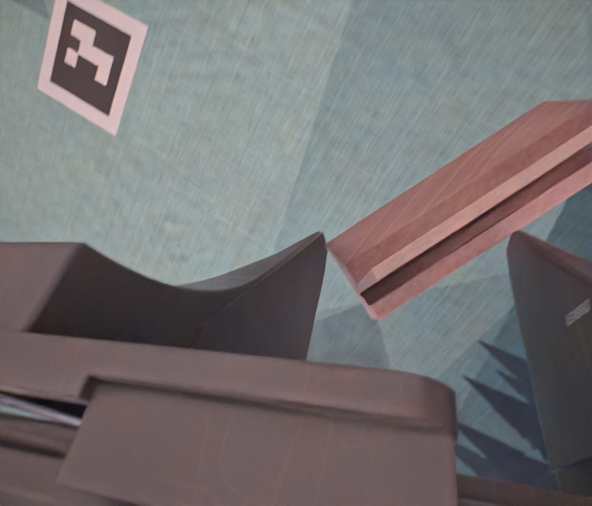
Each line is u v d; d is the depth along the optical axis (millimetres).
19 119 378
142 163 346
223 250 342
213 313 75
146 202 355
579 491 87
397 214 138
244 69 297
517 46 240
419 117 267
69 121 360
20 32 353
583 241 255
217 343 75
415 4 252
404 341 311
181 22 303
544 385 104
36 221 404
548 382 101
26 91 367
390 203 148
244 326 86
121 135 346
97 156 360
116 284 50
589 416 79
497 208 139
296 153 301
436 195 133
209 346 72
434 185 140
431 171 273
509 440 304
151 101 329
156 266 370
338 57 274
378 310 132
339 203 300
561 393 93
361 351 325
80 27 332
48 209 395
